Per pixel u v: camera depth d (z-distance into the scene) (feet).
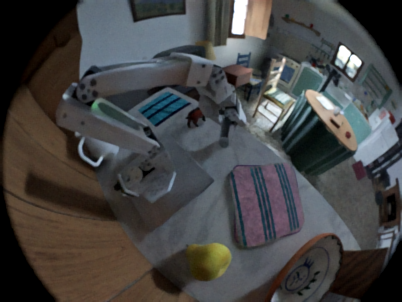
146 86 0.271
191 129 1.149
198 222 0.788
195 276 0.445
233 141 1.092
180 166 0.930
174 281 0.563
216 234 0.750
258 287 0.523
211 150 1.046
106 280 0.206
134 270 0.423
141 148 0.448
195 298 0.492
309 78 4.710
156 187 0.802
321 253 0.502
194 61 0.287
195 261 0.490
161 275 0.559
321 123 2.385
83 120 0.197
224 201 0.858
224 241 0.727
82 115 0.186
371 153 2.863
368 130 2.668
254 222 0.773
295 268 0.537
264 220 0.776
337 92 3.645
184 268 0.624
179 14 1.524
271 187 0.887
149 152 0.512
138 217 0.779
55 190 0.271
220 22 2.203
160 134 1.123
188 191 0.845
